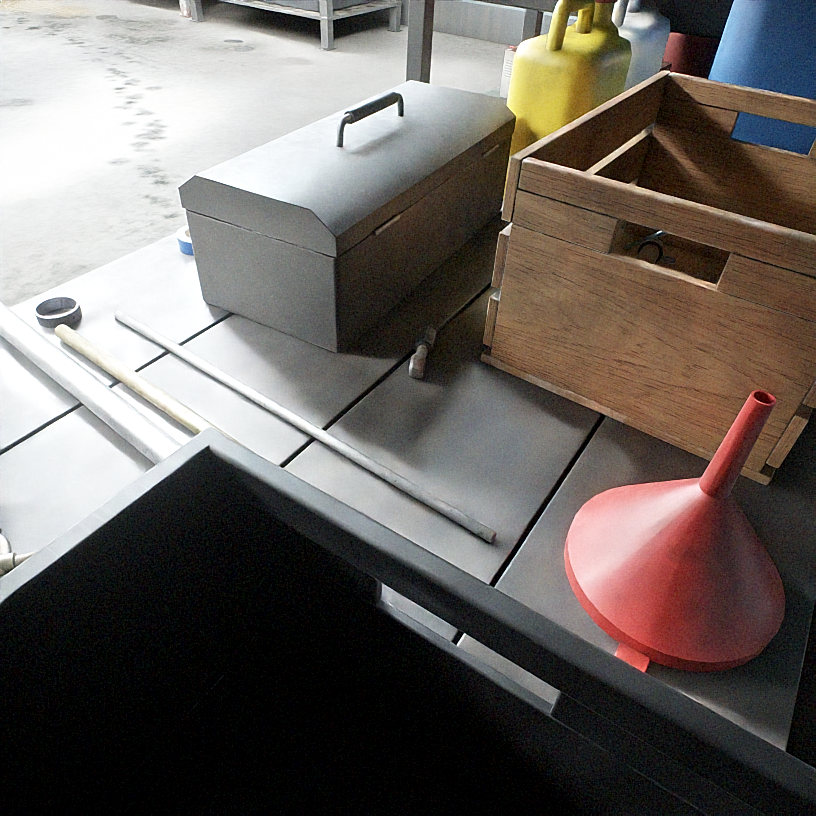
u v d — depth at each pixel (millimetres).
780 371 507
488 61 2506
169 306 747
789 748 530
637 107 738
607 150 715
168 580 322
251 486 294
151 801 358
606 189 512
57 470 549
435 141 755
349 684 379
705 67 1660
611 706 228
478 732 316
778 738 405
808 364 492
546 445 597
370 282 690
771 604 444
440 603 256
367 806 361
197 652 374
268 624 401
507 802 343
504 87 1430
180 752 378
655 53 1028
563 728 267
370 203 644
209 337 704
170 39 2562
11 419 594
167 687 362
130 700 336
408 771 376
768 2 771
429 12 1301
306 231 611
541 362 643
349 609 321
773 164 768
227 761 376
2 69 2148
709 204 834
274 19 2931
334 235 597
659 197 492
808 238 448
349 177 654
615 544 459
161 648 341
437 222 788
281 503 286
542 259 580
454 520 520
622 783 265
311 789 366
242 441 584
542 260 580
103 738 330
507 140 897
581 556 477
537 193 549
